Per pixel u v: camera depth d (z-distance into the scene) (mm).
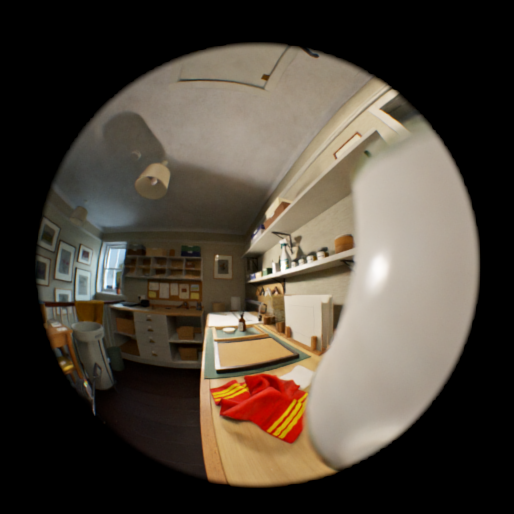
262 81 267
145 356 1183
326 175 441
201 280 2270
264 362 417
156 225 2012
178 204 1574
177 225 2160
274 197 1410
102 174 535
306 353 495
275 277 1107
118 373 651
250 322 1123
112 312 1146
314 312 541
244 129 688
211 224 2293
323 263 548
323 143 594
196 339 1632
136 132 386
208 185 1325
